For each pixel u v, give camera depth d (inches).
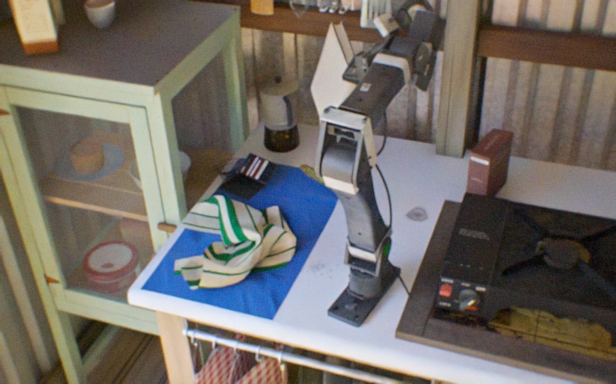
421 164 75.30
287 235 64.65
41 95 67.20
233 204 67.62
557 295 54.01
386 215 68.69
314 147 78.45
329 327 57.53
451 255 57.57
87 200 76.37
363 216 53.66
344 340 56.49
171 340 65.58
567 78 72.11
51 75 64.08
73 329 95.75
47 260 80.30
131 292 61.60
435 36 56.00
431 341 55.17
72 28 71.16
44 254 79.89
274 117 75.54
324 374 67.53
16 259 82.76
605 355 53.62
